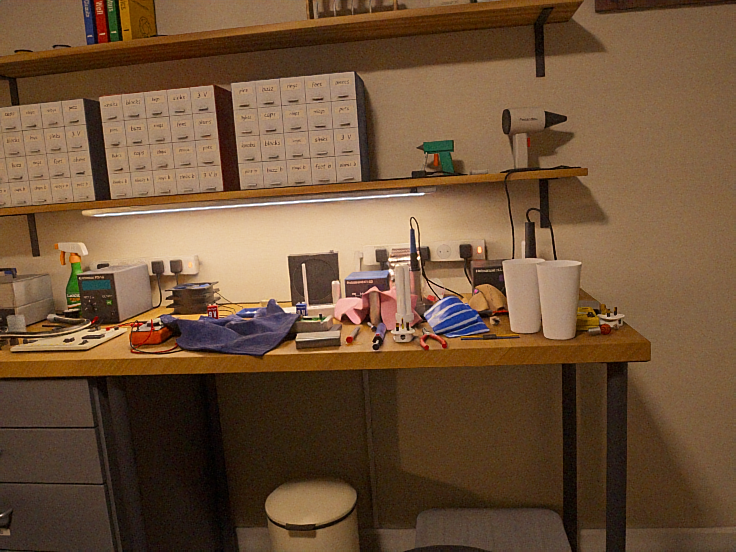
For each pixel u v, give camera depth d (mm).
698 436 1729
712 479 1743
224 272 1822
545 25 1604
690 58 1573
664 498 1770
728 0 1525
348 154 1542
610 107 1617
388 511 1882
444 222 1719
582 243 1683
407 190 1539
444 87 1661
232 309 1724
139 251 1844
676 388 1714
